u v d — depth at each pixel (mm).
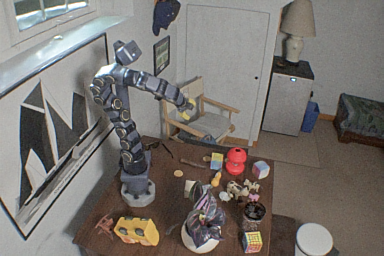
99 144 1481
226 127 2431
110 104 990
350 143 3107
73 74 1135
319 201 2356
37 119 961
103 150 1570
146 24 1809
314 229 1613
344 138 3064
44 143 1027
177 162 1496
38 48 1105
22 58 1004
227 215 1205
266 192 1319
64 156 1180
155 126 2435
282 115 3037
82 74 1203
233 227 1150
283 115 3033
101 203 1241
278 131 3171
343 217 2181
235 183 1275
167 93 873
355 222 2123
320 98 3421
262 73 2524
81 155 1323
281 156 2888
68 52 1061
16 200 895
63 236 1259
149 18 1835
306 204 2333
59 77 1045
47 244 1127
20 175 907
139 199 1213
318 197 2398
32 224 998
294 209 2291
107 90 967
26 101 884
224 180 1389
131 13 1585
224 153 1566
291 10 2585
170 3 1831
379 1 2497
